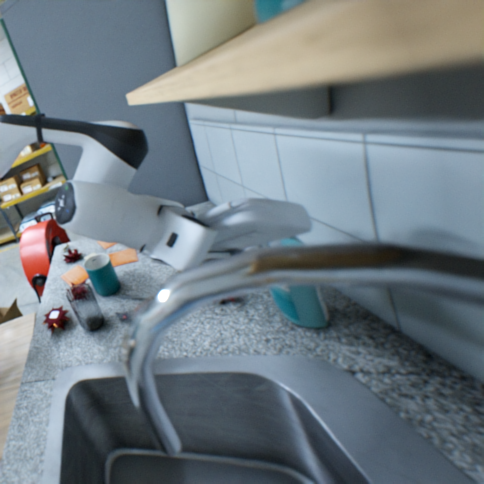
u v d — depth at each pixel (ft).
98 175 1.331
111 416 1.775
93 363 1.805
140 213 1.156
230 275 0.517
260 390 1.436
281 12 0.654
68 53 2.931
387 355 1.348
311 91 1.247
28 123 1.337
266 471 1.560
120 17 2.733
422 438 1.131
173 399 1.602
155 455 1.751
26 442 1.584
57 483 1.366
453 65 0.915
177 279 0.569
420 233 1.115
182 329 1.758
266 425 1.500
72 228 1.184
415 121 1.030
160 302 0.583
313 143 1.361
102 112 3.083
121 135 1.241
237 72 0.414
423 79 0.978
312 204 1.525
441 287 0.454
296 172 1.537
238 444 1.587
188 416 1.614
